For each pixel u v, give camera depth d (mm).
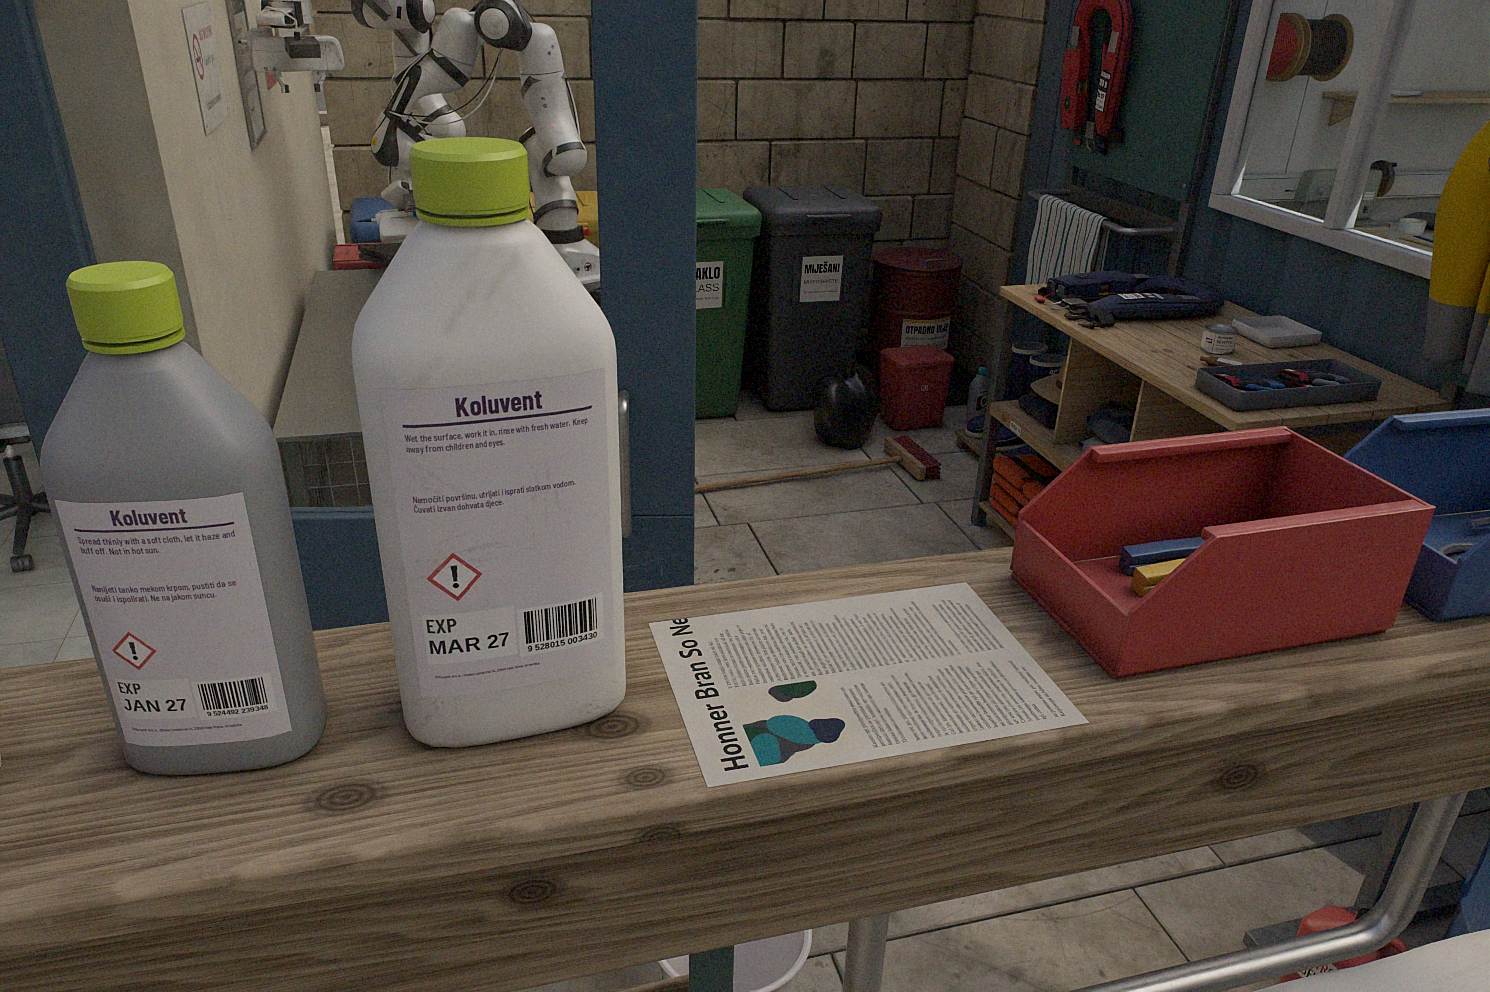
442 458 398
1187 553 602
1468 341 2420
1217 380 2567
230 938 469
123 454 377
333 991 499
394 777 445
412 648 436
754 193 4458
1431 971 1132
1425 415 638
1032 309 3267
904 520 3824
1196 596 508
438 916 496
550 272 394
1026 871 597
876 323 4789
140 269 374
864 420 4338
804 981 2094
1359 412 2548
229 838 413
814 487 4042
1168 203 3646
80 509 383
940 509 3909
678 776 451
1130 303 3102
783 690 505
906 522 3811
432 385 385
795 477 4115
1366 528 521
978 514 3776
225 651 416
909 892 578
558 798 437
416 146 378
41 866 398
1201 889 2333
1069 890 2318
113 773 443
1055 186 4237
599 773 451
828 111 4709
